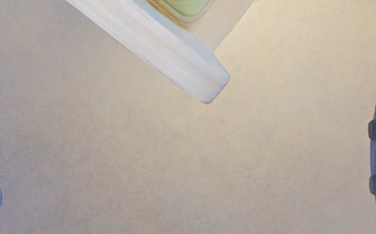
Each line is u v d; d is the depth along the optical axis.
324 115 0.315
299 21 0.302
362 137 0.318
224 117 0.314
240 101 0.312
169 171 0.321
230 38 0.303
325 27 0.303
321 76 0.309
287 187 0.325
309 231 0.331
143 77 0.307
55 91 0.308
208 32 0.208
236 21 0.207
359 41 0.305
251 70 0.308
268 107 0.313
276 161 0.321
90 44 0.303
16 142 0.315
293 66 0.308
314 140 0.318
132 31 0.171
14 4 0.297
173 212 0.327
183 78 0.175
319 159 0.321
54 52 0.303
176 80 0.175
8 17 0.298
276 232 0.331
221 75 0.177
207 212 0.327
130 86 0.309
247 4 0.206
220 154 0.319
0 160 0.317
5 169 0.319
